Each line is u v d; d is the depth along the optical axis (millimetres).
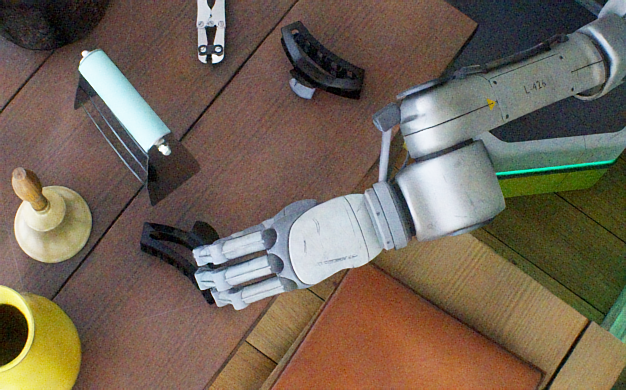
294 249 963
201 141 1131
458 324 1368
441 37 1186
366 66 1169
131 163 1119
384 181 1016
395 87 1163
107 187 1109
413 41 1182
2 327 1026
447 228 988
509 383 1340
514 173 1767
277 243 961
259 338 1826
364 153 1138
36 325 908
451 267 1418
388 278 1384
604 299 1883
